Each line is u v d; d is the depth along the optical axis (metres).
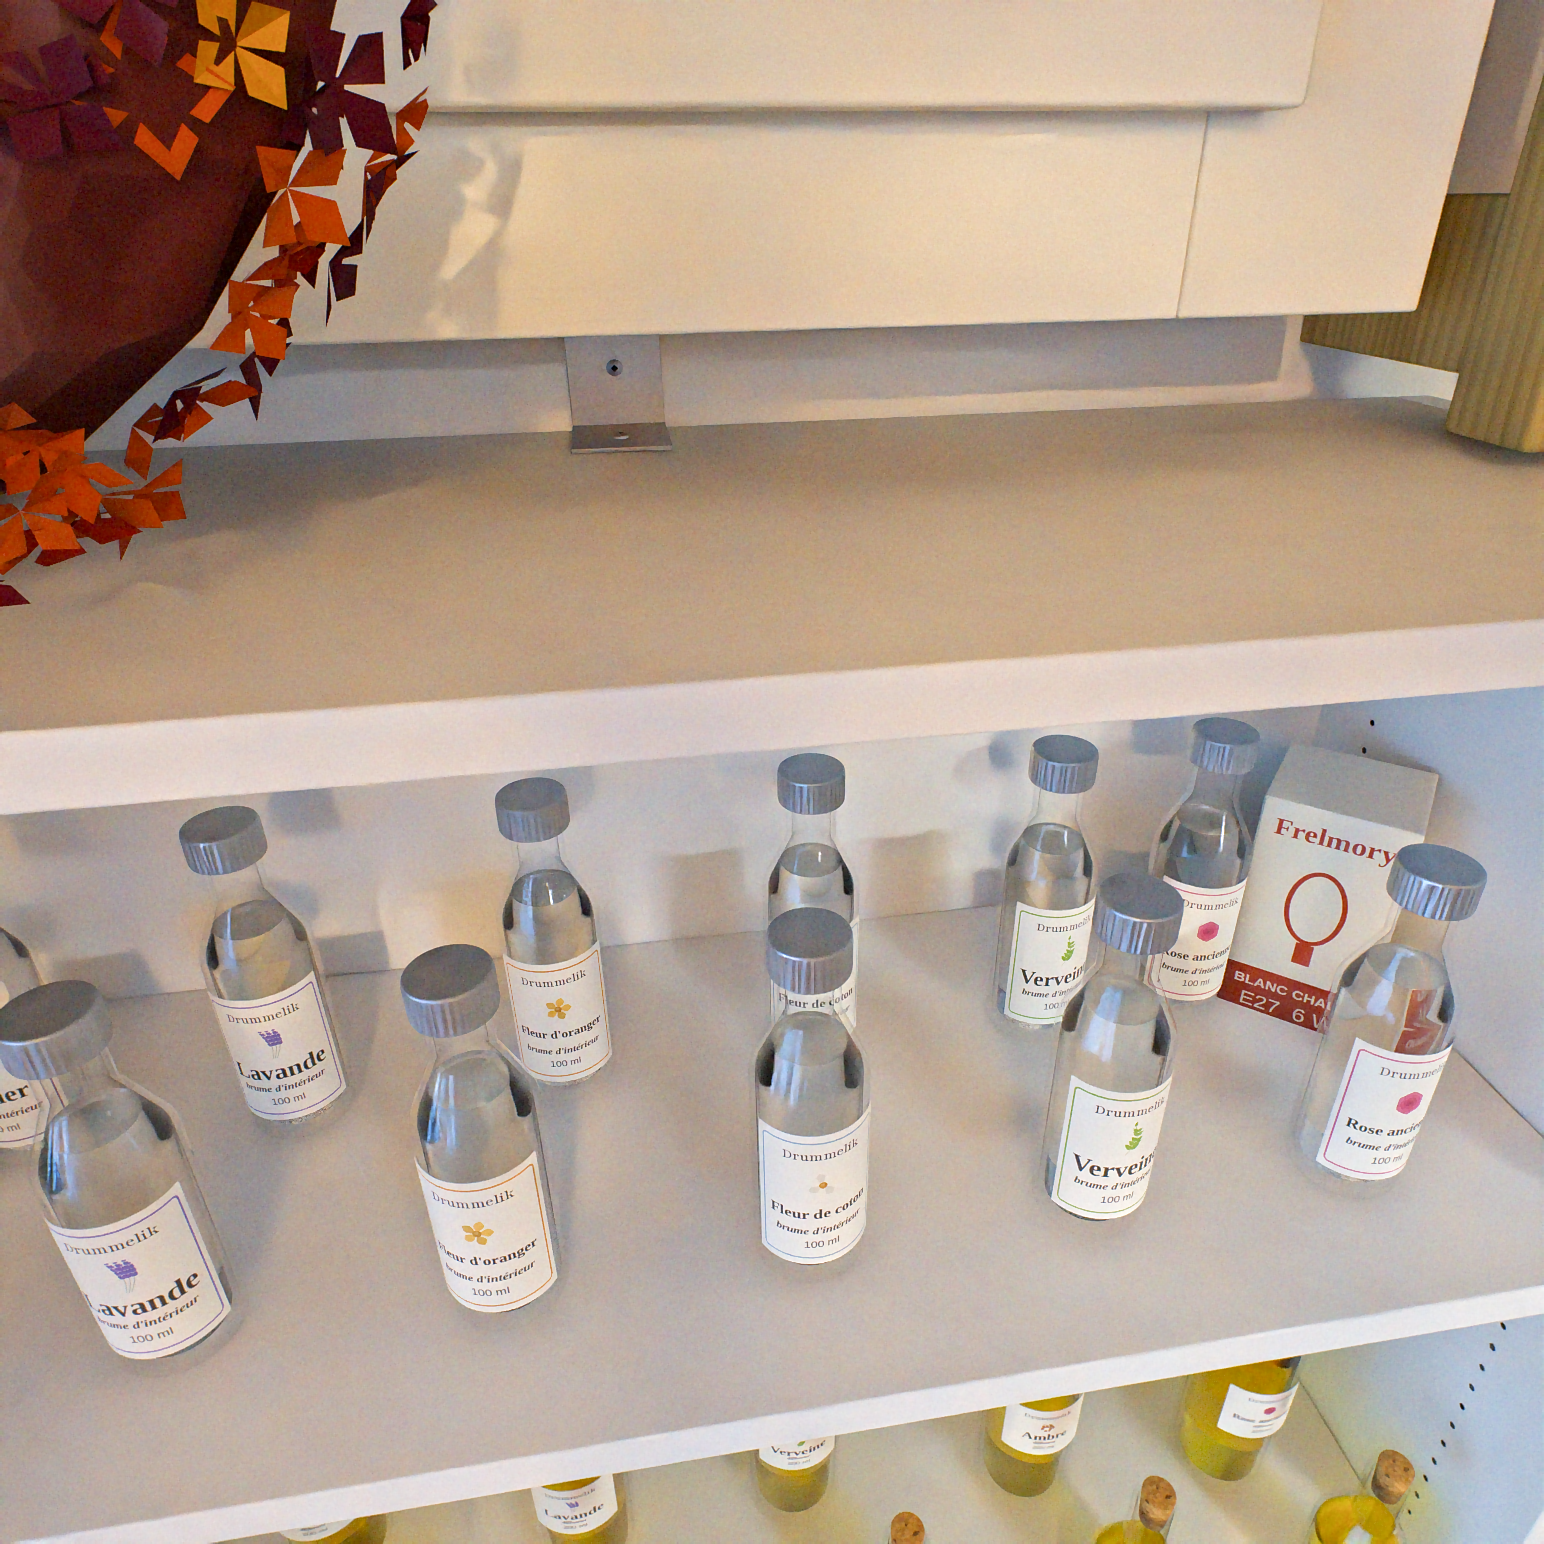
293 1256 0.414
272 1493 0.338
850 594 0.266
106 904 0.524
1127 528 0.315
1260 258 0.353
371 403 0.441
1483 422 0.383
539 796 0.426
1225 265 0.353
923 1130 0.466
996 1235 0.419
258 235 0.306
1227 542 0.301
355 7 0.269
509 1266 0.367
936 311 0.345
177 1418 0.359
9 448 0.198
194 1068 0.504
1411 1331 0.396
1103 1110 0.381
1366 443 0.416
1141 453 0.404
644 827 0.552
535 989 0.449
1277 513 0.328
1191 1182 0.440
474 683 0.220
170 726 0.206
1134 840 0.607
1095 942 0.581
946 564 0.287
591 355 0.443
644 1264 0.409
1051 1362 0.373
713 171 0.316
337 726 0.211
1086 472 0.378
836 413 0.473
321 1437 0.353
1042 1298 0.395
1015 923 0.484
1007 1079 0.492
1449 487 0.354
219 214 0.204
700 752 0.227
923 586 0.271
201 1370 0.374
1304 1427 0.634
